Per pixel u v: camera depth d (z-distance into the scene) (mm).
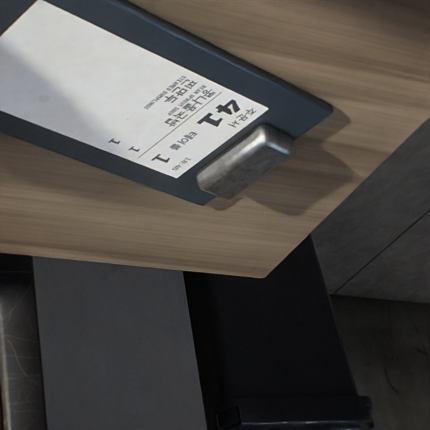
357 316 2594
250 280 1892
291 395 1814
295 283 1927
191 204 574
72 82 467
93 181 540
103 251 596
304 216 606
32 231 567
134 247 599
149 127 504
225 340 1814
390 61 506
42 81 463
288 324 1880
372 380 2538
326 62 497
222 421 1748
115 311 1092
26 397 597
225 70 481
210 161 536
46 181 532
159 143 515
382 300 2655
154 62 467
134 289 1114
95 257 600
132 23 445
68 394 1030
